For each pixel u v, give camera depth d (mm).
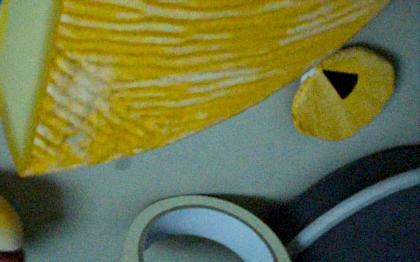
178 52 251
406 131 475
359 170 458
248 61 269
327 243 448
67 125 255
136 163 387
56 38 226
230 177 431
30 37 251
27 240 396
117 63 243
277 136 421
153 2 231
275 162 439
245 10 250
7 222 317
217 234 433
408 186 439
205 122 285
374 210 443
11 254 329
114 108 259
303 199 462
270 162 437
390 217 458
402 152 470
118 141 273
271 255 407
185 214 419
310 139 437
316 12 266
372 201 434
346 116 410
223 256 493
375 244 477
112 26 231
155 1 231
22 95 263
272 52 271
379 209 444
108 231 420
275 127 414
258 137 414
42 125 251
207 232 433
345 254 469
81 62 238
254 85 280
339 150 458
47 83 237
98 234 418
